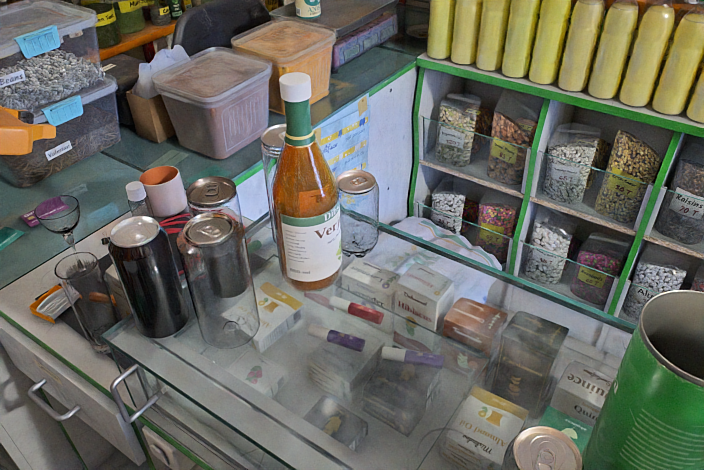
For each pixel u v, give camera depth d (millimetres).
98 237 1149
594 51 1657
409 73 1841
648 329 504
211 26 1850
